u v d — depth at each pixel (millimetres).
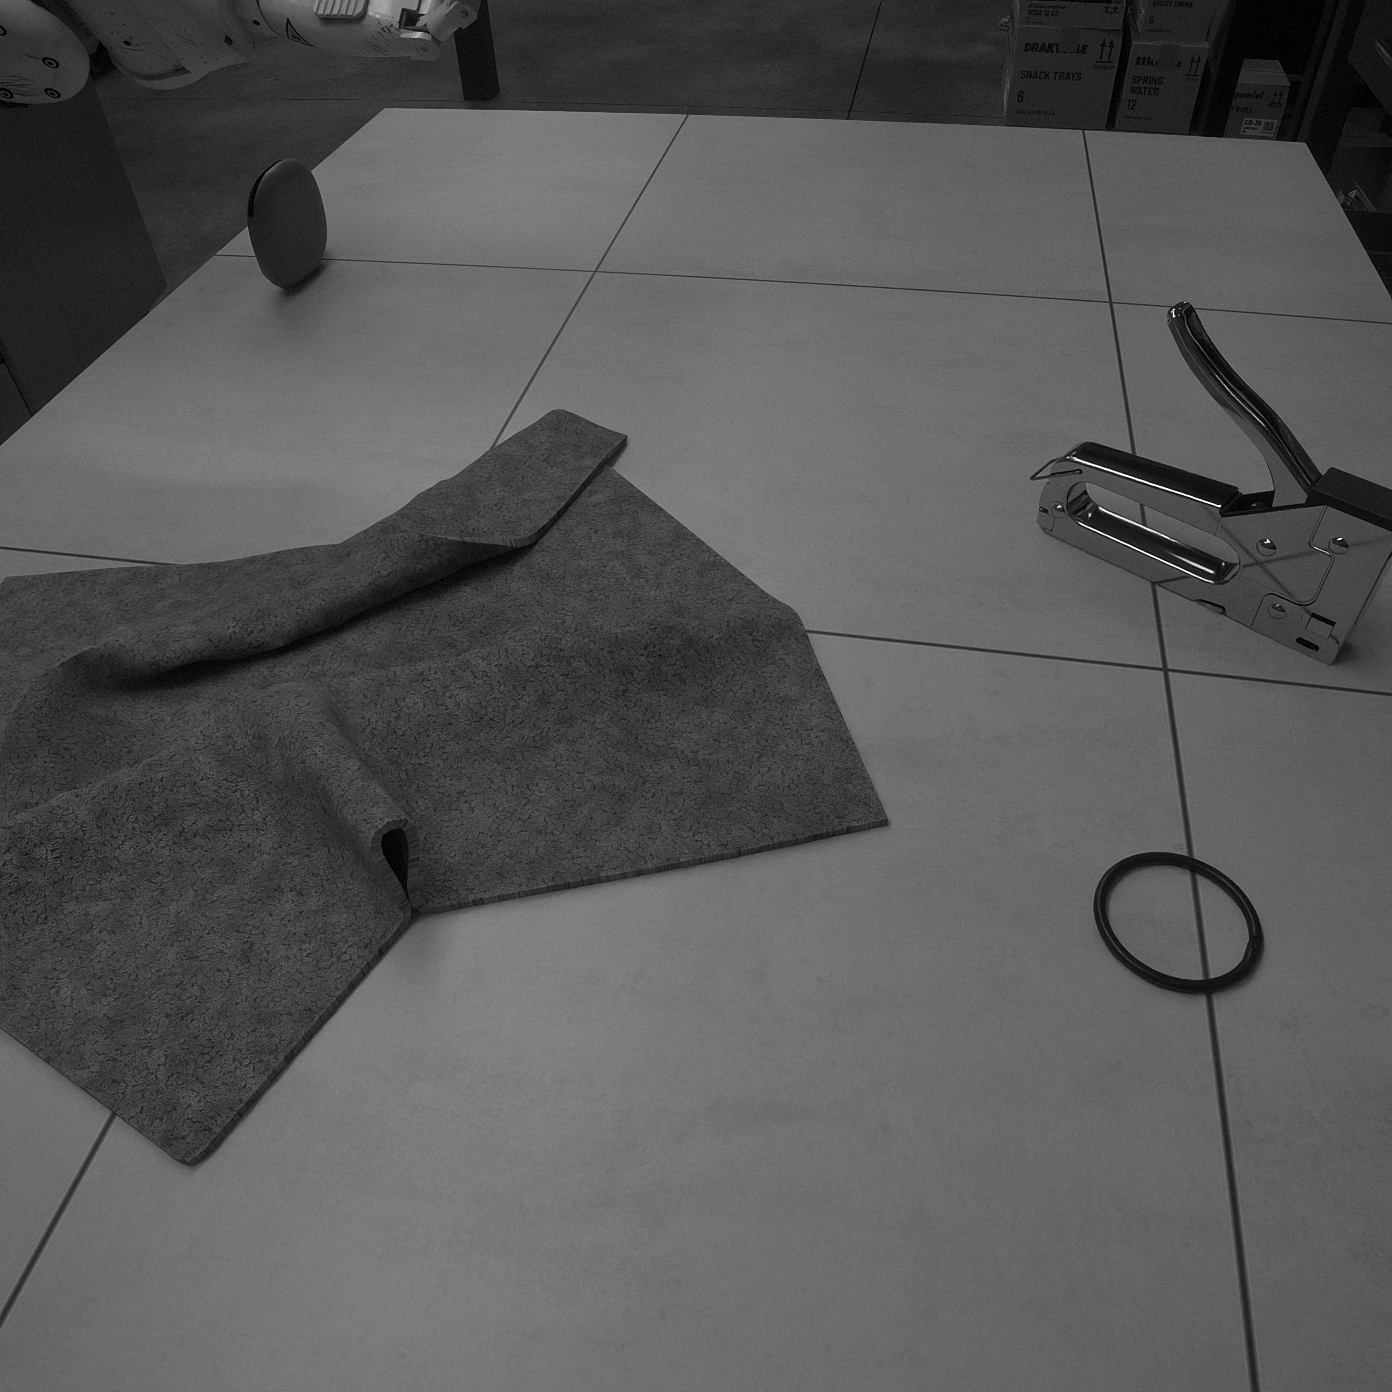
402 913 403
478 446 632
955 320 719
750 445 623
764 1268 321
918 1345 305
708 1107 356
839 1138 347
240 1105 357
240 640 495
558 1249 327
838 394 659
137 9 564
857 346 699
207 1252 328
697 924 405
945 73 3436
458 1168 345
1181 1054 362
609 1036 375
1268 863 414
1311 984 378
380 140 1000
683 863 421
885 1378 299
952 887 412
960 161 914
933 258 785
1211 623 508
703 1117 354
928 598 527
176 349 731
